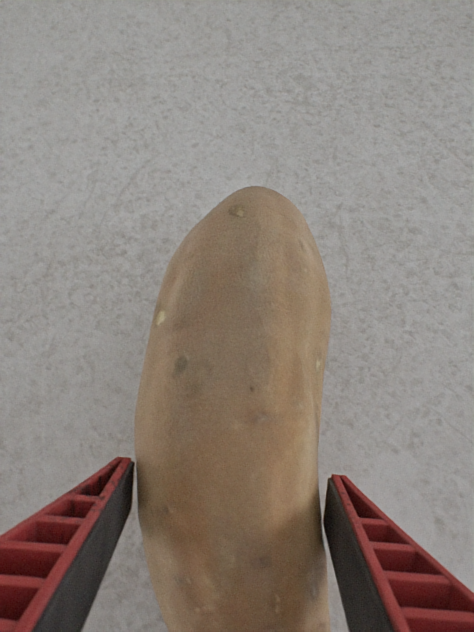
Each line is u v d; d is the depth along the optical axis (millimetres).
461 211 220
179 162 240
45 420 183
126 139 248
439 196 224
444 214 219
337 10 290
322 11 290
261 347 135
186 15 293
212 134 248
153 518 128
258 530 120
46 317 203
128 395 186
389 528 116
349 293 203
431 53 270
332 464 172
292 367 138
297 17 289
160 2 300
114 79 269
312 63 269
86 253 217
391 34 278
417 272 206
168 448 127
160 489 127
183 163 239
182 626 120
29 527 103
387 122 247
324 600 127
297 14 290
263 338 136
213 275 149
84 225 224
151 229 222
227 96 260
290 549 122
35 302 206
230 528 120
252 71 268
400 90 257
